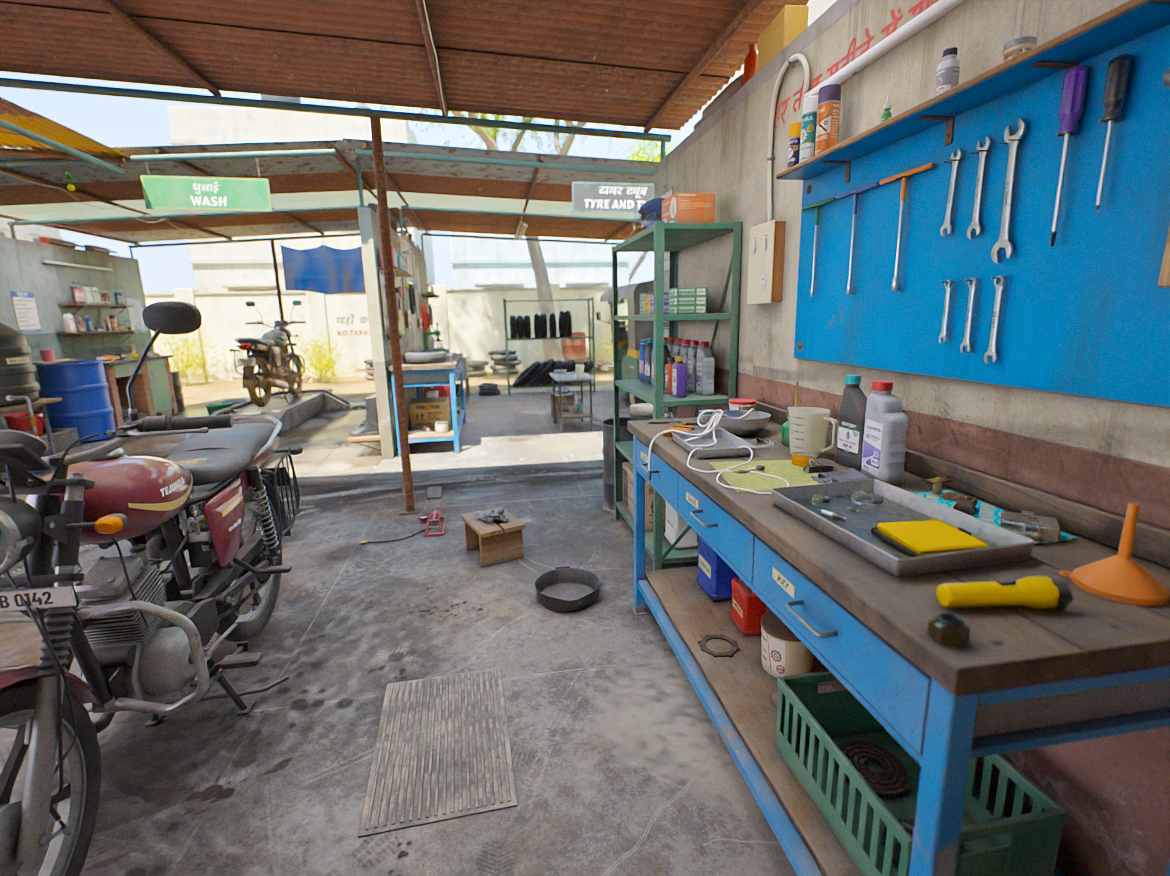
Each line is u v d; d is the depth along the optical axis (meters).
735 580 2.025
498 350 12.915
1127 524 0.855
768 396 2.315
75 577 1.213
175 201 4.368
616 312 3.333
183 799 1.550
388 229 3.439
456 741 1.733
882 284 1.585
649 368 3.139
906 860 0.984
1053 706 0.830
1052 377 1.119
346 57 2.760
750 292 2.313
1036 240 1.136
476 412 7.725
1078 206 1.053
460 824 1.455
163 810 1.517
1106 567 0.869
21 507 1.146
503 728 1.784
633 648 2.203
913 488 1.383
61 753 1.153
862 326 1.680
